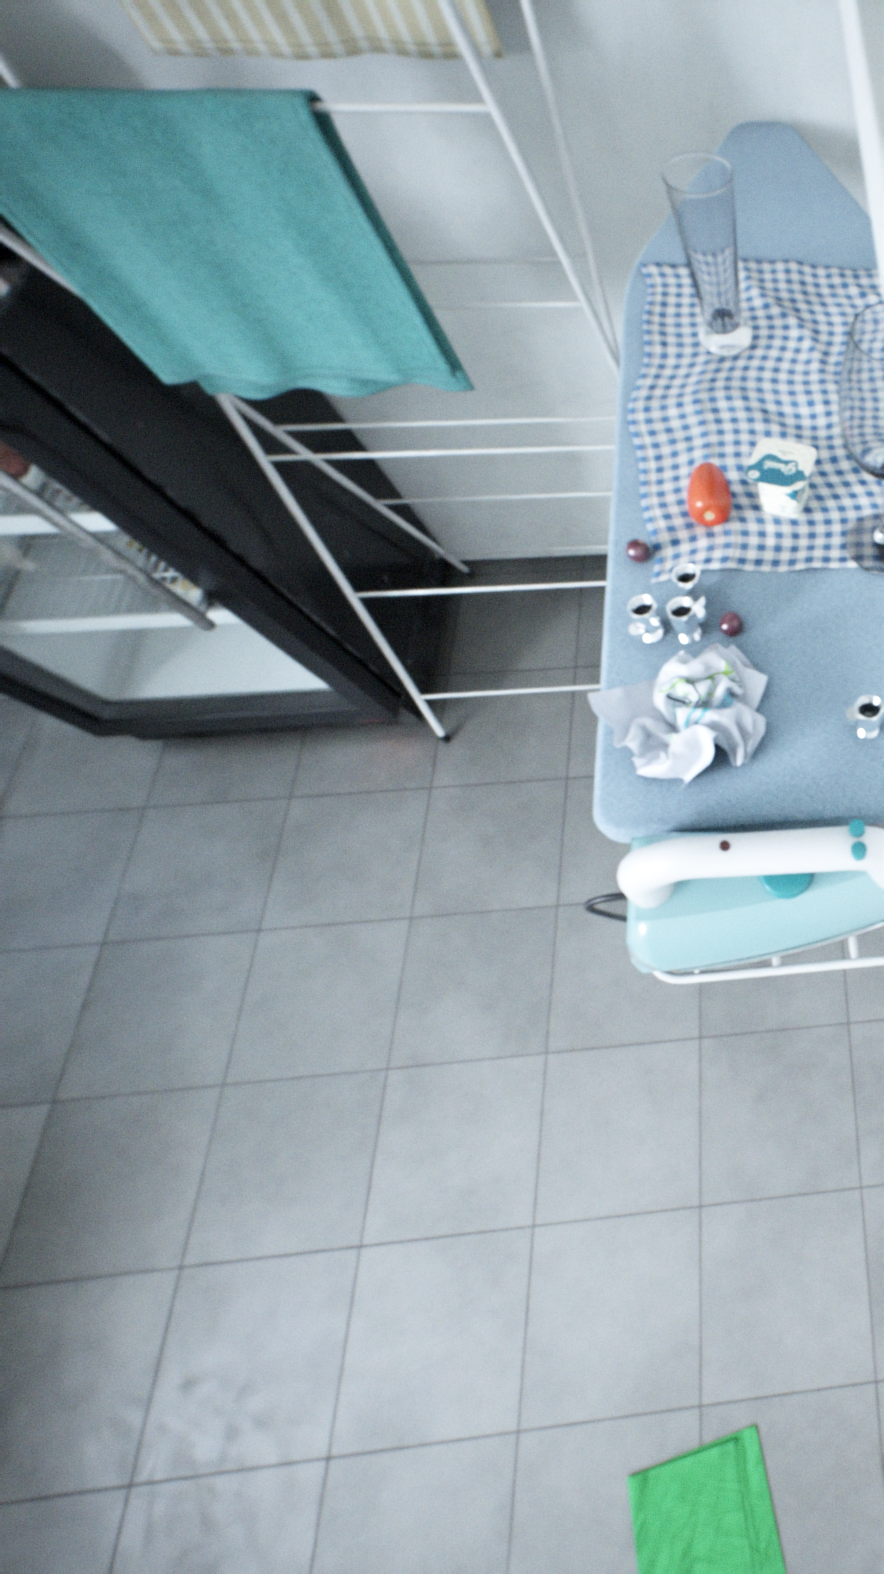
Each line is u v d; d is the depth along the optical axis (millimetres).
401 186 1050
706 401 780
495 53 859
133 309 796
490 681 1636
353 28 834
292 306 810
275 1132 1271
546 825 1511
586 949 1417
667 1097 1322
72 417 866
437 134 999
